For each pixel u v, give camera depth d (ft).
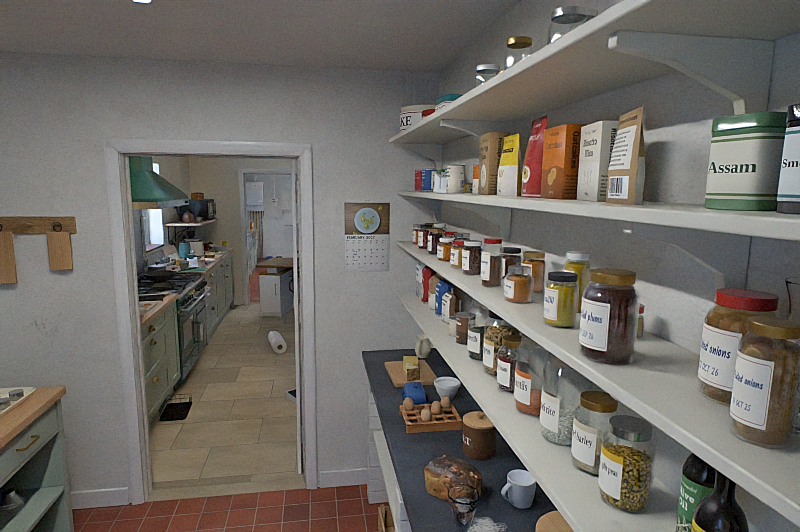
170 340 13.675
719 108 2.935
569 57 2.954
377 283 9.734
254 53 8.080
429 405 6.929
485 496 5.106
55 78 8.299
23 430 6.742
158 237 19.784
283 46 7.652
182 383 15.411
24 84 8.240
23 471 7.712
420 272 8.996
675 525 3.013
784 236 1.656
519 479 5.121
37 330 8.867
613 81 3.607
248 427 12.671
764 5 2.086
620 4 2.241
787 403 1.950
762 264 2.669
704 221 1.993
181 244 20.294
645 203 3.075
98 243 8.805
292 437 12.195
